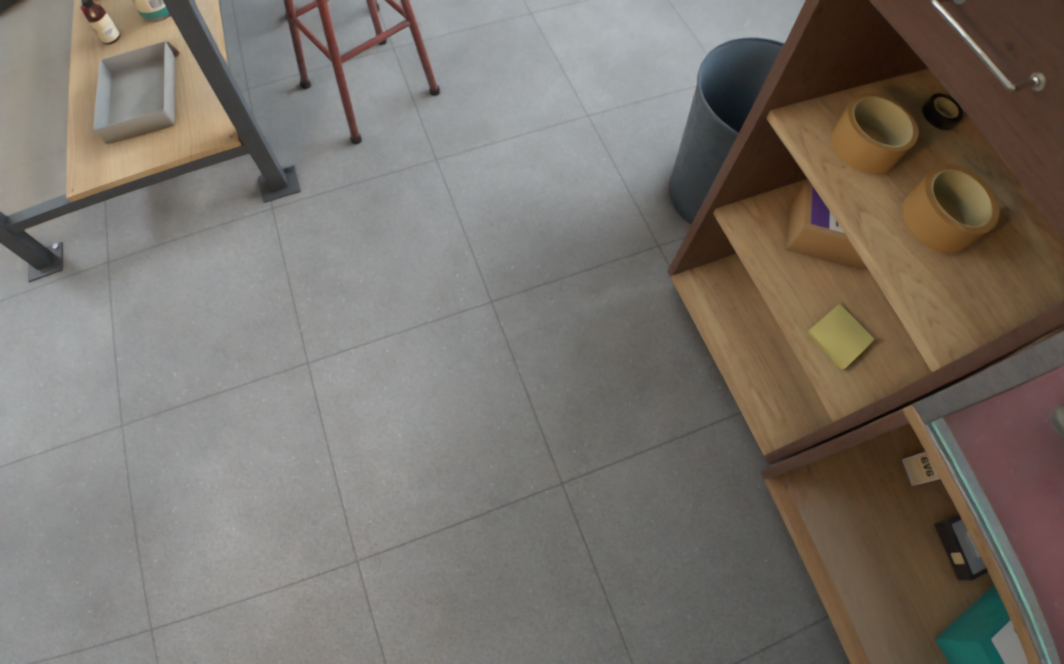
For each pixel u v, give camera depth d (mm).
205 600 1002
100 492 1075
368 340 1213
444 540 1055
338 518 1068
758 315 1153
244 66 1532
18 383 1161
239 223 1327
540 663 973
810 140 742
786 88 730
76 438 1117
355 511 1074
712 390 1176
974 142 751
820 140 743
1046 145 398
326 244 1306
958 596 921
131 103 1232
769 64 1160
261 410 1149
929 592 926
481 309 1244
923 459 963
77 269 1275
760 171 914
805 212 892
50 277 1266
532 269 1285
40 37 1603
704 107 1059
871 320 895
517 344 1212
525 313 1241
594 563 1041
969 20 425
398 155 1409
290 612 999
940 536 959
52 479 1081
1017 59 397
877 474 1011
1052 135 391
